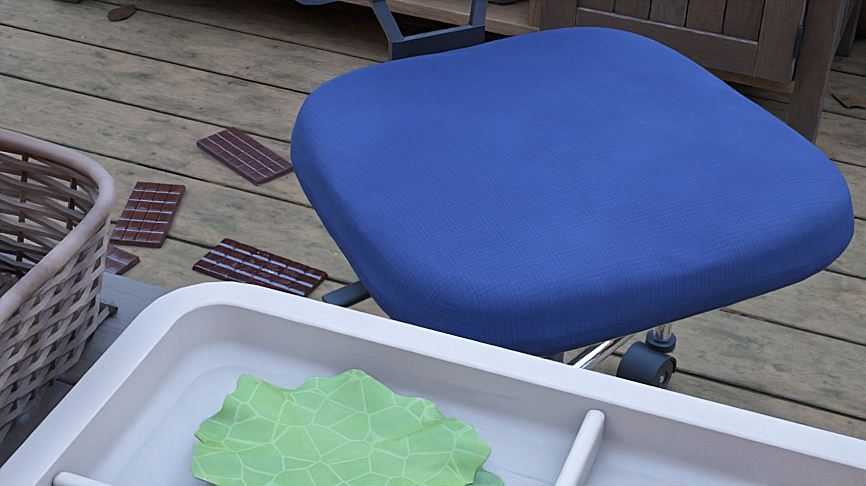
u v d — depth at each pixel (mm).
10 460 592
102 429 622
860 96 2472
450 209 1316
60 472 594
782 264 1337
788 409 1825
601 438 637
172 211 2114
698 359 1897
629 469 634
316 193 1410
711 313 1976
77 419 613
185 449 635
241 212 2132
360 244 1325
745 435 619
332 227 1379
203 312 680
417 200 1329
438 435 620
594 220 1307
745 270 1316
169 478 620
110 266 2003
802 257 1348
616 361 1889
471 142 1399
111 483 617
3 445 641
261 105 2380
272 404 637
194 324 679
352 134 1422
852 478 609
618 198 1332
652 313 1287
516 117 1437
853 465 607
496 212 1312
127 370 639
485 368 649
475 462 610
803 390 1854
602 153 1389
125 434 635
